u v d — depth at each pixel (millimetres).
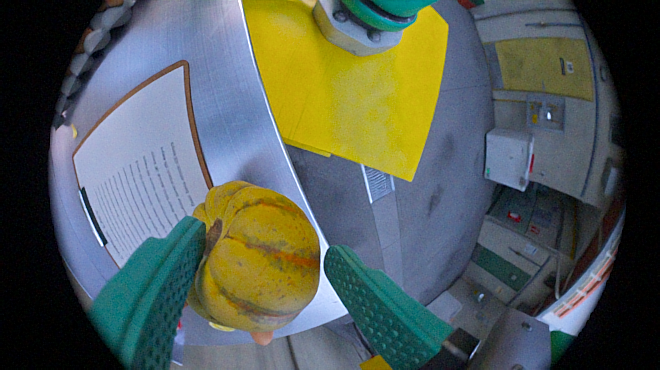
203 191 124
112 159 61
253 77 122
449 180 1704
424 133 353
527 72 1015
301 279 58
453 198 1861
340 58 242
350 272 62
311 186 1089
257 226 56
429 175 1517
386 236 1503
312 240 75
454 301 2839
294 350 662
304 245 68
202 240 51
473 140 1772
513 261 2013
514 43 949
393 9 136
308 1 187
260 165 146
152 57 64
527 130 1434
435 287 2847
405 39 273
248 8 157
